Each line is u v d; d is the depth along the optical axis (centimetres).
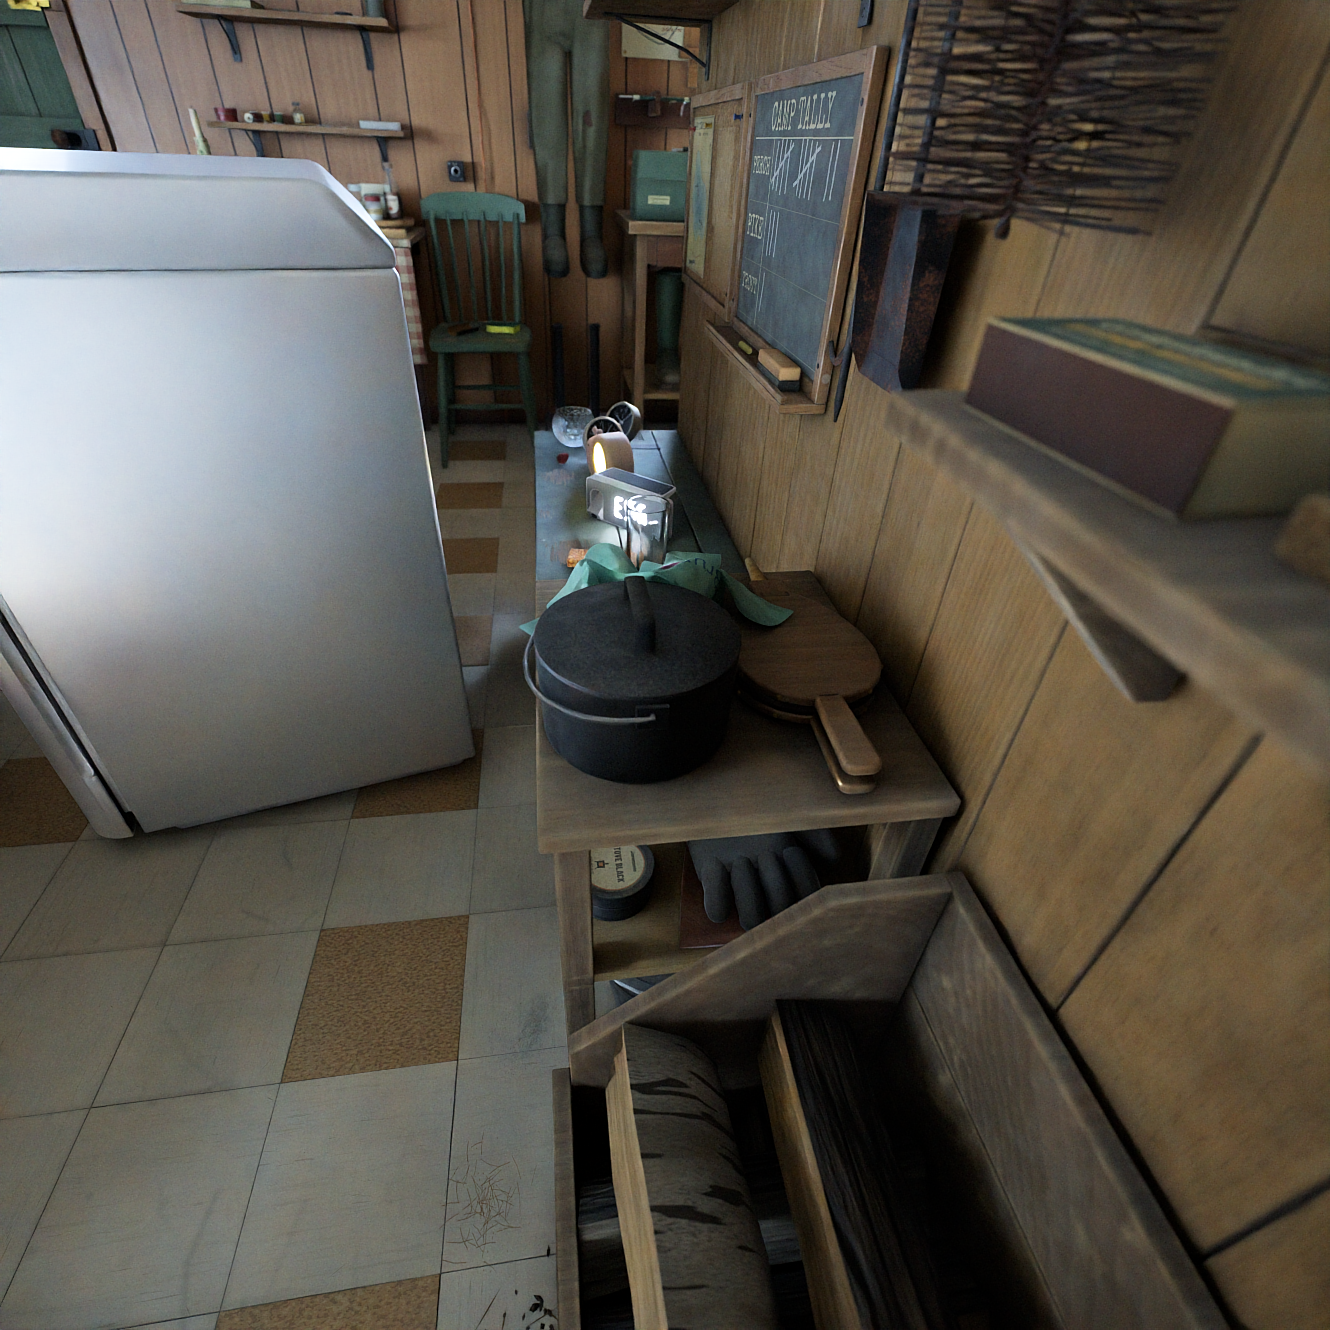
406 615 114.7
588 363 303.3
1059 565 22.6
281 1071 93.9
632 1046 58.8
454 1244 79.9
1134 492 23.2
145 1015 99.0
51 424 83.2
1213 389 20.8
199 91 234.4
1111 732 42.2
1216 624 17.3
